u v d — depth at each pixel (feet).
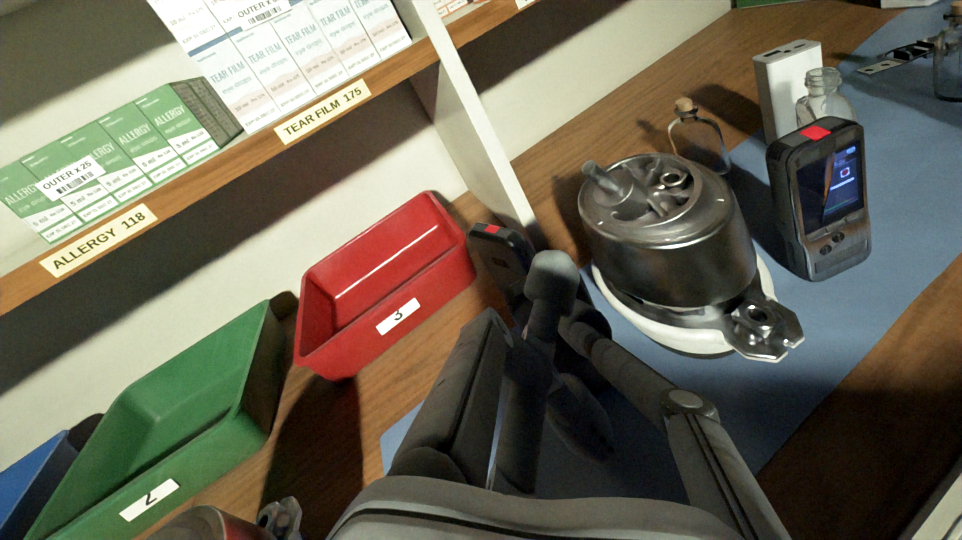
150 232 1.370
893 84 1.129
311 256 1.605
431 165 1.722
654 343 0.817
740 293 0.667
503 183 1.094
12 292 0.730
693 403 0.308
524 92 1.823
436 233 1.595
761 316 0.629
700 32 2.131
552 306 0.474
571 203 1.362
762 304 0.653
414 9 0.914
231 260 1.491
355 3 0.897
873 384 0.610
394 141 1.635
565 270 0.500
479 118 1.023
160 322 1.443
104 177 0.819
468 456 0.173
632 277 0.685
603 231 0.704
